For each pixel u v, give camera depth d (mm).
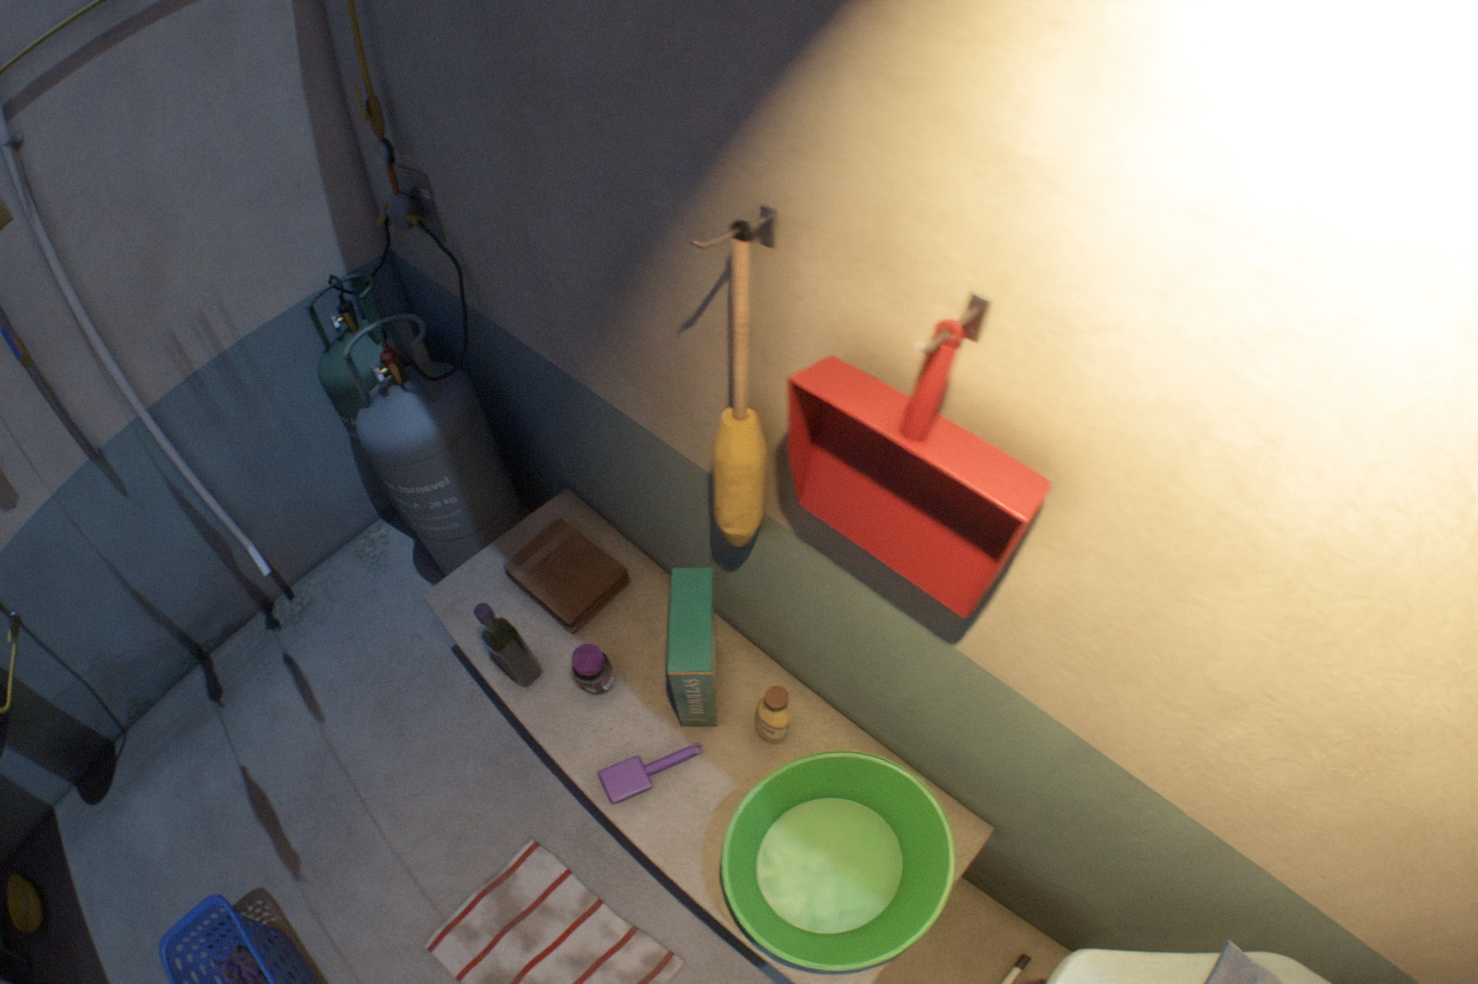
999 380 471
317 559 1859
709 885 925
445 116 834
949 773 968
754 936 762
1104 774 651
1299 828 416
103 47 506
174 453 1208
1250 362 297
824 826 988
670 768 1067
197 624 1527
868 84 379
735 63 441
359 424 1215
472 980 1082
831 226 496
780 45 401
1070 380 420
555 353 1079
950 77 333
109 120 642
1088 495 466
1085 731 637
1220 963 427
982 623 673
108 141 672
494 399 1549
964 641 719
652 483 1113
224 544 1514
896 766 939
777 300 603
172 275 1014
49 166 563
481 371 1491
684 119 524
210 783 1318
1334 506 287
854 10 340
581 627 1251
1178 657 473
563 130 658
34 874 839
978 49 305
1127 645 518
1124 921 823
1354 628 303
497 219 926
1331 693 340
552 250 860
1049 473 486
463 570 1347
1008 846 980
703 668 903
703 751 1089
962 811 994
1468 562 195
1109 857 746
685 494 1039
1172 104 240
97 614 1166
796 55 399
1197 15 189
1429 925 233
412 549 1924
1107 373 391
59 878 890
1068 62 270
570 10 510
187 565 1420
